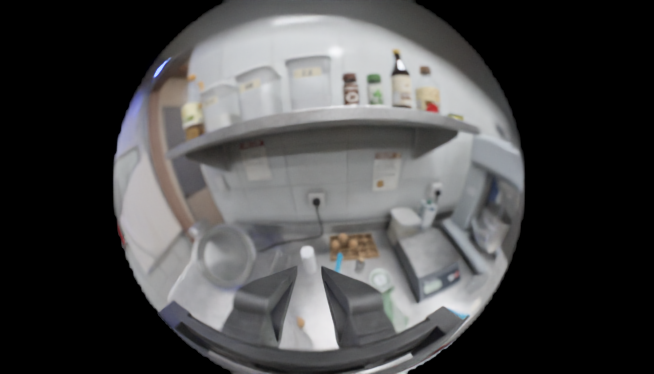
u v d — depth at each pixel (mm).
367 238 632
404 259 430
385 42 313
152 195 591
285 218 715
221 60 352
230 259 368
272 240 678
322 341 227
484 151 280
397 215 546
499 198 579
